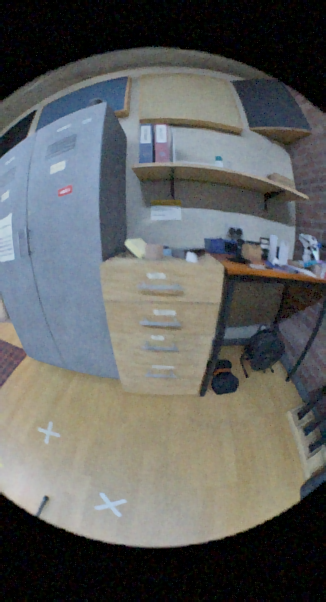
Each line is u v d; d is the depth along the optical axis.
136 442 0.648
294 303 1.023
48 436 0.557
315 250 0.587
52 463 0.387
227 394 0.932
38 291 0.798
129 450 0.594
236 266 0.575
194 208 0.988
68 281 0.754
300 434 0.414
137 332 0.732
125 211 0.997
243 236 1.027
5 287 0.817
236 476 0.355
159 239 1.103
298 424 0.493
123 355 0.804
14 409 0.633
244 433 0.616
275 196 0.807
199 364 0.796
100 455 0.536
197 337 0.718
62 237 0.660
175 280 0.617
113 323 0.723
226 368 1.101
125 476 0.429
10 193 0.538
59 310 0.836
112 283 0.642
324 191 0.439
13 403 0.676
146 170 0.716
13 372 0.958
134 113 0.640
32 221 0.624
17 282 0.788
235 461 0.454
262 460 0.392
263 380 0.974
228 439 0.608
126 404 0.906
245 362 1.197
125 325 0.721
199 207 0.981
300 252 0.904
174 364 0.802
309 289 0.828
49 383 0.970
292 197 0.677
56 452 0.471
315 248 0.580
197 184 0.910
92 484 0.339
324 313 0.613
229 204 0.943
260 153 0.696
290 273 0.533
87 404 0.869
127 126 0.711
